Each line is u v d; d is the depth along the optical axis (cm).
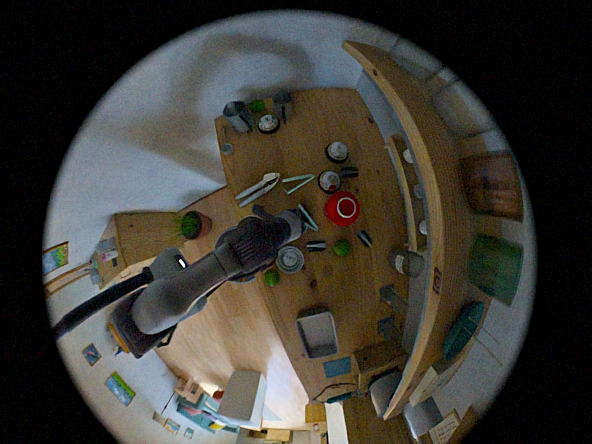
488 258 8.9
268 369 190.9
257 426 117.4
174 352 206.6
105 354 83.6
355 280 52.8
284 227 27.3
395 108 7.5
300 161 43.3
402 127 9.0
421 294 44.0
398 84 5.1
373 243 48.9
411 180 30.8
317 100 35.5
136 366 146.3
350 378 69.2
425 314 13.7
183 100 21.7
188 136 42.6
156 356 213.2
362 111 35.2
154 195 74.6
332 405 181.5
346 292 54.2
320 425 173.3
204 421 208.6
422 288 43.1
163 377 200.3
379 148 39.4
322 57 16.3
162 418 106.9
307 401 219.2
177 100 20.1
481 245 8.8
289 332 60.4
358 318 57.1
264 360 185.2
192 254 149.5
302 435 277.2
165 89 12.3
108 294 22.6
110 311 136.0
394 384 37.9
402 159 29.4
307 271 52.9
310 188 45.6
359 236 47.0
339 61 17.3
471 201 7.7
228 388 158.9
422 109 5.7
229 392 151.8
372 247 49.3
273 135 41.0
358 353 60.2
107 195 34.7
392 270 51.0
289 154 42.8
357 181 43.8
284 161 43.6
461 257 9.6
